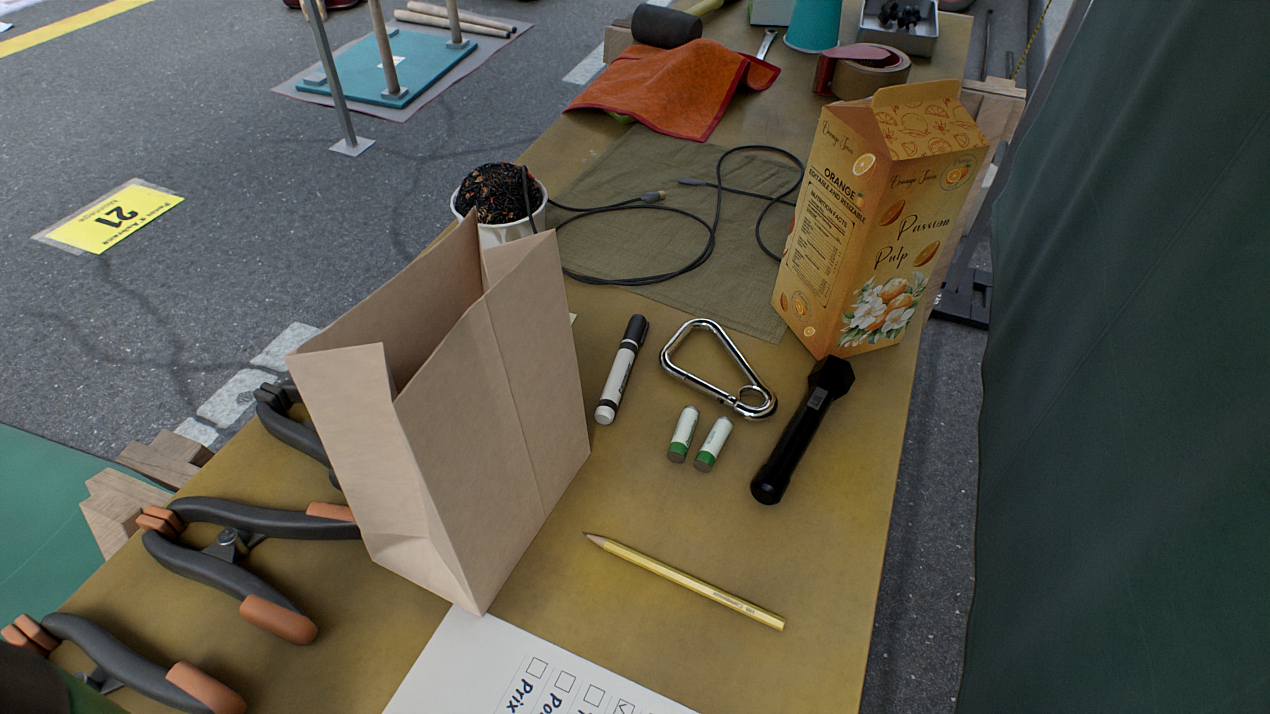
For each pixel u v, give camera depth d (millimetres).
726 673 434
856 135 503
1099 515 620
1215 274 545
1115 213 804
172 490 606
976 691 749
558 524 504
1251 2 629
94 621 448
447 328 439
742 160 861
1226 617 418
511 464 435
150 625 447
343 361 340
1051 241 998
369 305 362
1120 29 996
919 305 680
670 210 781
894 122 491
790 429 542
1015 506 831
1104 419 667
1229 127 595
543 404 452
